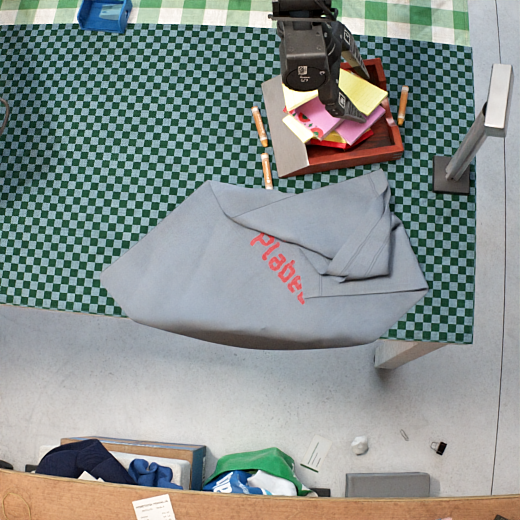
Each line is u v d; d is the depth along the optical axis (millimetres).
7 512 1020
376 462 1732
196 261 1081
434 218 1088
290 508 1015
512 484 1702
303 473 1732
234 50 1165
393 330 1050
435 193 1097
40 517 1018
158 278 1076
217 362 1804
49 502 1024
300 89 875
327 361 1797
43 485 1031
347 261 1055
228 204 1093
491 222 1868
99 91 1155
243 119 1135
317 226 1075
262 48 1164
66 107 1151
